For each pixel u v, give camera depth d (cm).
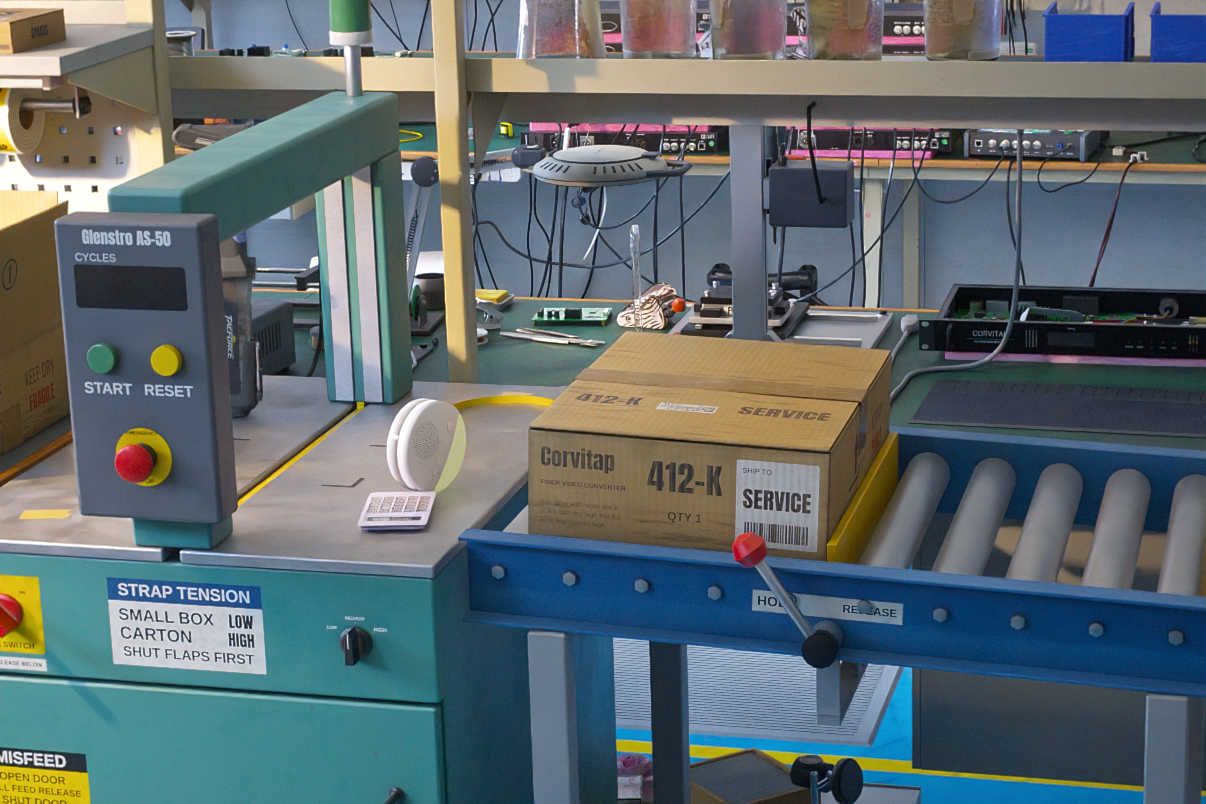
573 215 655.1
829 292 643.4
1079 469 294.1
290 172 280.4
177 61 334.9
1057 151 542.9
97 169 335.2
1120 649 250.2
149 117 328.6
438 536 266.4
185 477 257.1
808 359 289.3
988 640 253.4
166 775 272.0
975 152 549.3
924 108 329.4
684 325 375.4
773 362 287.8
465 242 327.9
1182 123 321.7
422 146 585.1
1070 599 250.1
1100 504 294.6
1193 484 286.2
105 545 266.8
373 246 310.9
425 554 260.9
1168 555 265.6
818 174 342.2
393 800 263.4
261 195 272.8
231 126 306.4
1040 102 325.5
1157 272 621.3
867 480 278.0
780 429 262.9
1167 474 291.7
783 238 537.2
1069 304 371.2
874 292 569.2
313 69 330.4
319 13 658.2
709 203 645.2
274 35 662.9
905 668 458.6
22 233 297.7
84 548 267.2
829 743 427.1
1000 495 284.6
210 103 354.2
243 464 293.5
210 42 657.0
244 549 264.2
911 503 279.3
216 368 254.6
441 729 263.7
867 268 568.1
